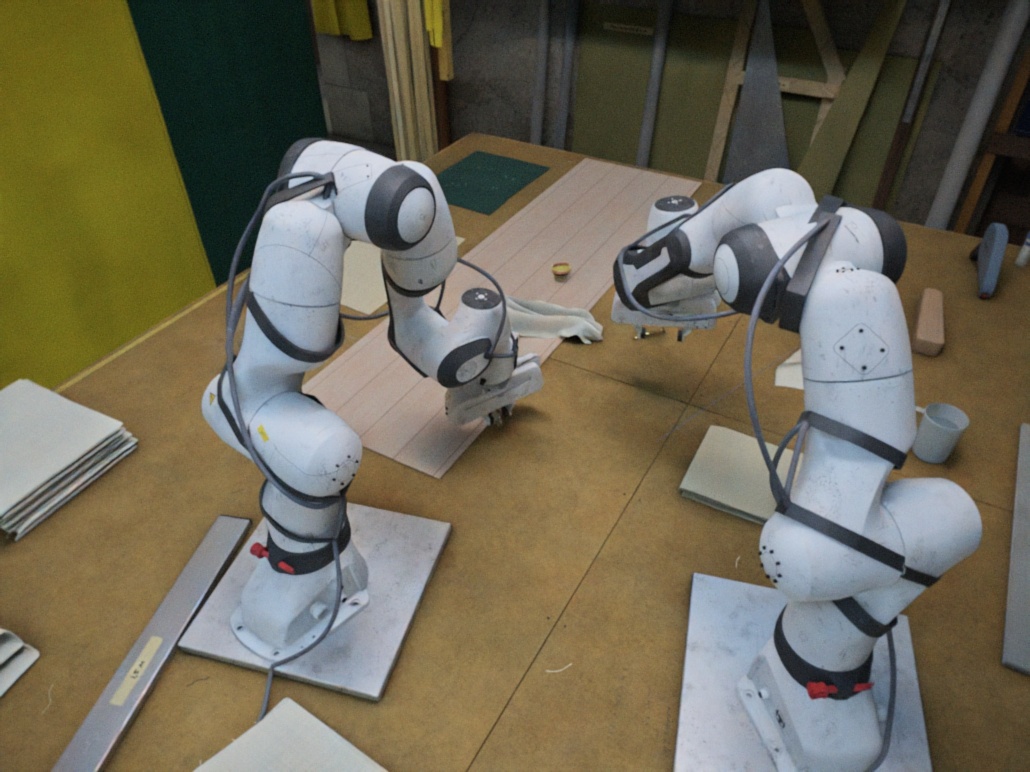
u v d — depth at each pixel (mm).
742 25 3277
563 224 2180
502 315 1225
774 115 3363
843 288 766
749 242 826
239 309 955
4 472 1320
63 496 1351
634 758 1003
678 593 1203
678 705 1059
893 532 792
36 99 2352
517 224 2183
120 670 1091
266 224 864
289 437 917
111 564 1258
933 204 3188
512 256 2039
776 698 988
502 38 3959
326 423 932
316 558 1083
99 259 2710
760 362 1670
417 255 1042
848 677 924
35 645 1142
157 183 2801
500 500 1361
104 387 1624
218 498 1371
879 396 763
